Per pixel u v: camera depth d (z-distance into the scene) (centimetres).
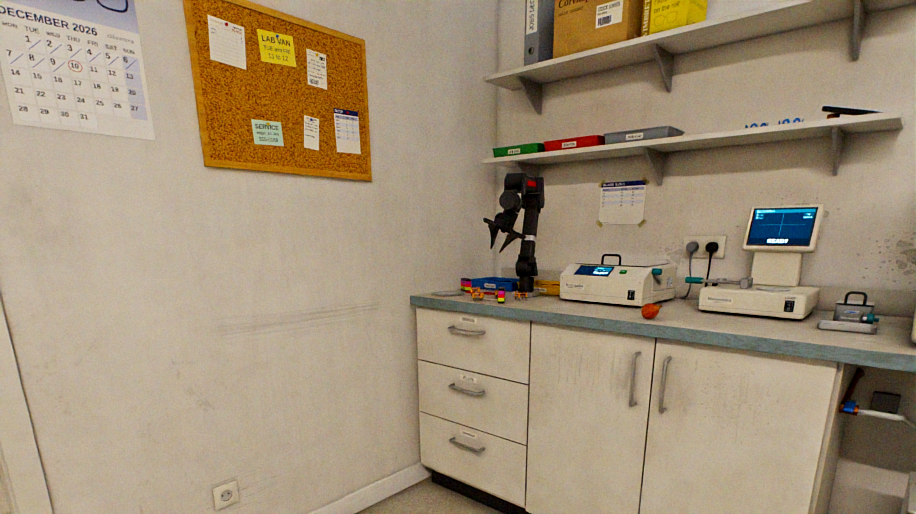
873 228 161.0
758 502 141.5
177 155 144.8
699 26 162.2
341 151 182.8
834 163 159.1
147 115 137.6
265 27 155.8
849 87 158.0
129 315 142.7
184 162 146.4
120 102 132.7
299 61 165.6
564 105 220.3
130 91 133.9
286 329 179.7
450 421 217.8
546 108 226.1
